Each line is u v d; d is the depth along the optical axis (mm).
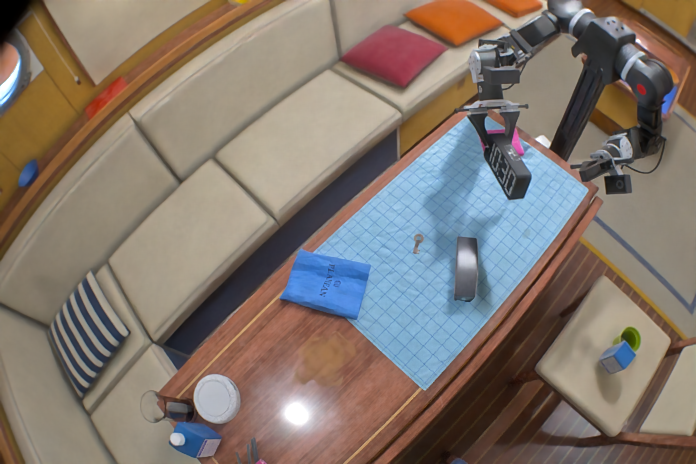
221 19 1269
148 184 1443
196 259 1422
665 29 2633
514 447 1508
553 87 2261
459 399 1605
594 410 1122
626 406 1114
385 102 1679
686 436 761
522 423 1546
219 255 1425
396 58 1620
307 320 1004
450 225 1086
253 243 1482
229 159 1596
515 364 1647
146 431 1171
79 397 1248
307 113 1667
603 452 1454
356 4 1611
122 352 1288
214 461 866
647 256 1795
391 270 1044
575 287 1763
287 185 1525
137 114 1205
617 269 1777
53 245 1163
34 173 1033
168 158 1452
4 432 717
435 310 999
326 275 1033
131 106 1235
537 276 1056
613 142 822
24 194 1061
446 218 1094
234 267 1482
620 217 1887
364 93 1698
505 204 1105
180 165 1528
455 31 1734
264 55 1467
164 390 974
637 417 1497
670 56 1702
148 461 1127
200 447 784
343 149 1580
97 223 1319
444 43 1830
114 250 1487
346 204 1921
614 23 736
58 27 825
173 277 1399
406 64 1617
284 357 969
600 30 738
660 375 1560
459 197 1118
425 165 1164
